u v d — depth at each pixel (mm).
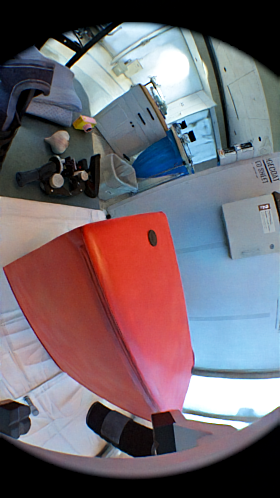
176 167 1291
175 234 1118
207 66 2397
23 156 234
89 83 1470
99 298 67
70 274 72
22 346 187
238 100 2651
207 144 6947
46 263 85
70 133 355
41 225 266
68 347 124
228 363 891
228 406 575
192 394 793
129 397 101
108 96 1933
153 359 76
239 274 868
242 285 857
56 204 303
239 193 823
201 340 1032
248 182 775
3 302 181
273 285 727
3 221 200
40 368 199
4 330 170
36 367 194
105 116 1377
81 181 333
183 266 1100
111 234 63
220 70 2357
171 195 1107
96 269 55
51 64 55
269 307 739
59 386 215
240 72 1639
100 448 210
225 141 5552
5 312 180
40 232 263
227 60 1685
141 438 160
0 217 195
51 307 106
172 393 95
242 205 689
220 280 947
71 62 477
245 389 648
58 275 80
